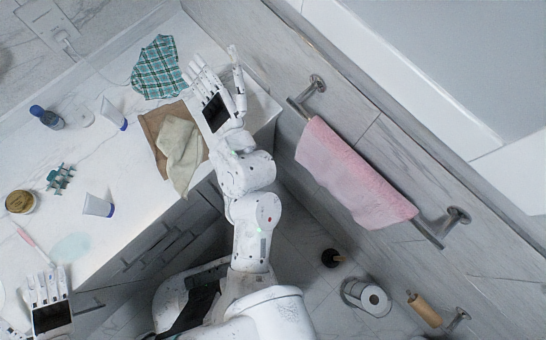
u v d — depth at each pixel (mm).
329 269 1684
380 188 633
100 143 939
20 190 854
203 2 893
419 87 284
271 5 651
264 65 867
